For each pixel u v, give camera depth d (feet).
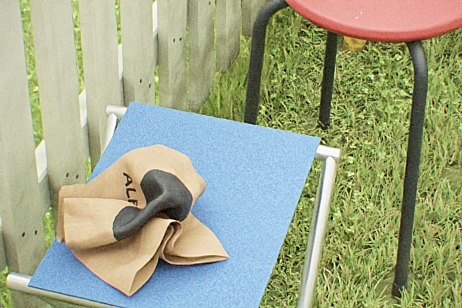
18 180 5.374
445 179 7.195
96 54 5.793
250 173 4.983
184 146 5.095
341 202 6.999
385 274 6.612
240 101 7.538
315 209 5.130
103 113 6.043
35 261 5.747
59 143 5.665
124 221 4.563
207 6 7.023
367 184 7.068
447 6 5.840
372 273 6.642
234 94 7.553
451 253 6.694
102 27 5.779
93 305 4.495
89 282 4.529
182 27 6.741
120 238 4.521
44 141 5.656
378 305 6.435
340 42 8.158
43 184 5.767
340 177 7.143
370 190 7.119
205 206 4.844
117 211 4.569
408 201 6.149
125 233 4.508
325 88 7.266
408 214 6.195
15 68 5.091
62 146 5.703
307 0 5.860
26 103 5.261
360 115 7.611
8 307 6.342
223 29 7.426
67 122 5.687
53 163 5.721
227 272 4.584
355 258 6.669
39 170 5.763
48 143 5.654
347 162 7.254
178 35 6.716
